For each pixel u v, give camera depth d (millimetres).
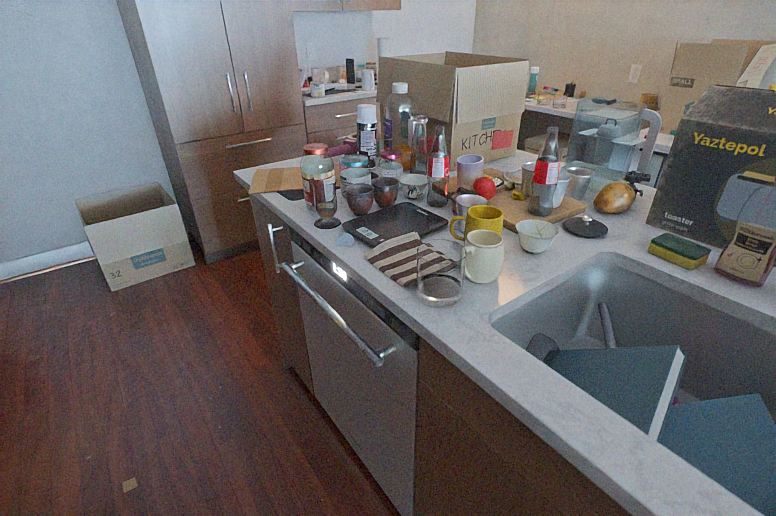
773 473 605
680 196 951
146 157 2681
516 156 1511
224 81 2208
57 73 2265
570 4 3055
